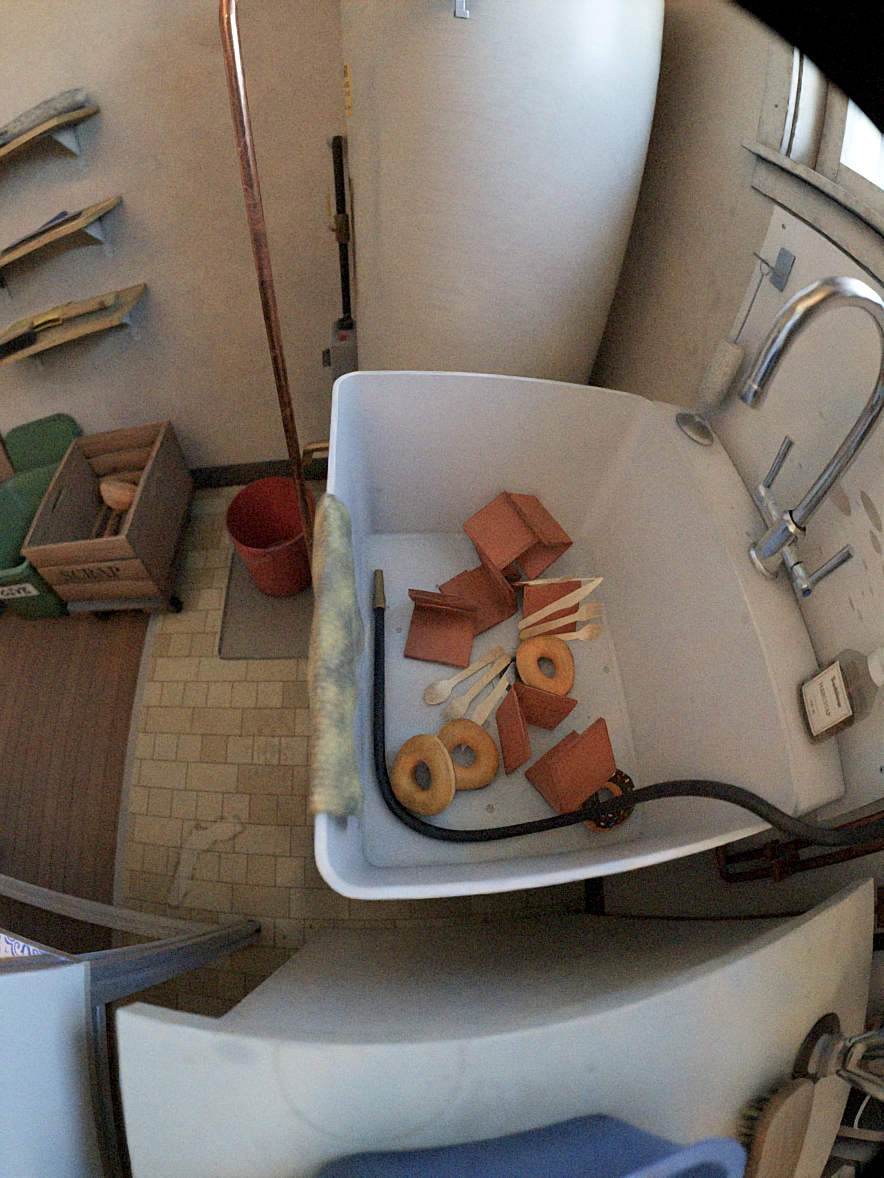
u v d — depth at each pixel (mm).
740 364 416
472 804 627
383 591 764
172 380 1239
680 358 586
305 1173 164
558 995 331
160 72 426
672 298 554
